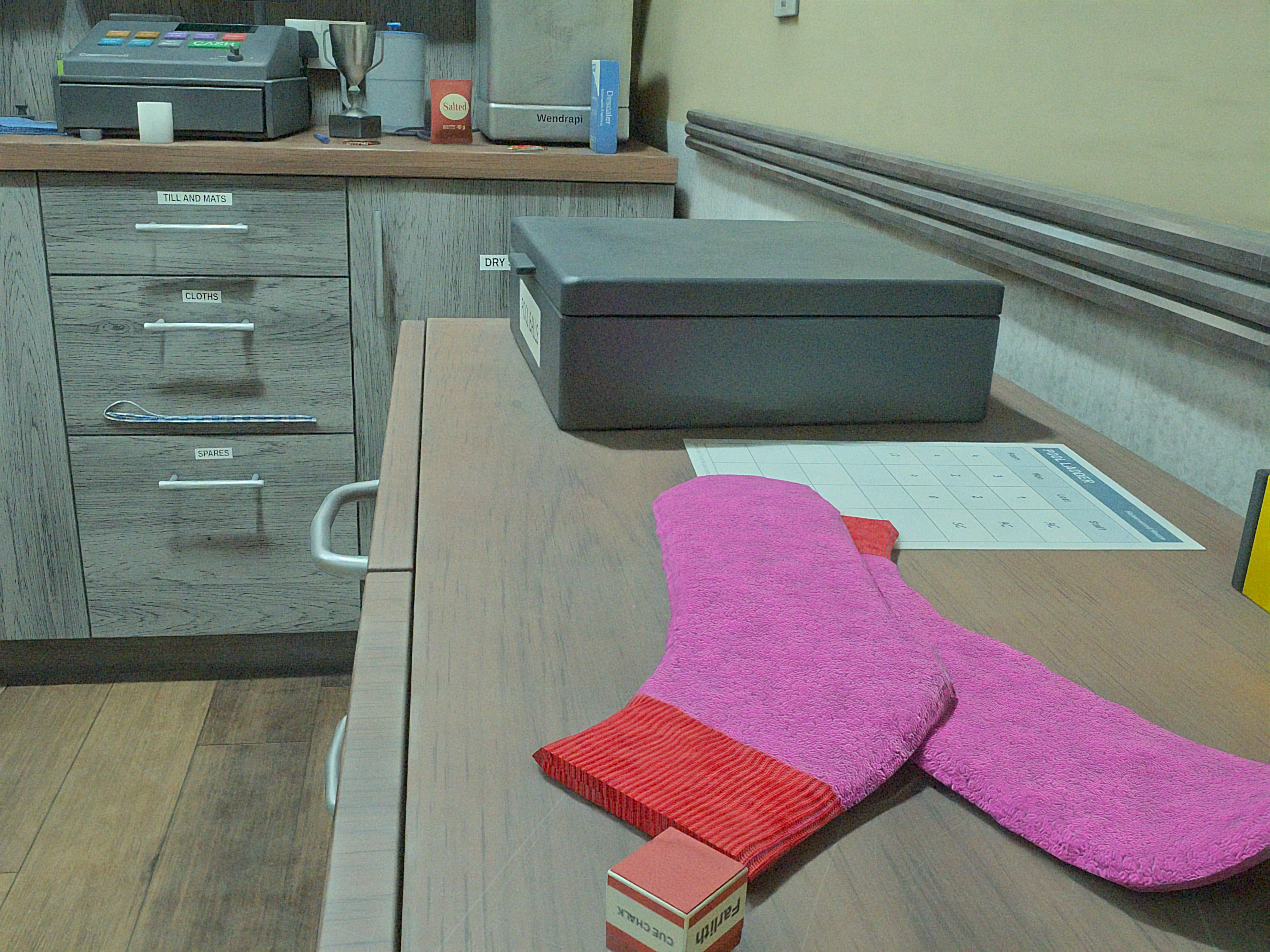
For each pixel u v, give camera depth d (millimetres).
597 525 505
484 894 279
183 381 1857
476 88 2166
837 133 1191
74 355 1817
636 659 394
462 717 354
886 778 321
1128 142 684
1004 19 832
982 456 618
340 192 1800
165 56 1811
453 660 388
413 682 373
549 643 402
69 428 1853
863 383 654
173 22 1953
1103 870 286
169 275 1812
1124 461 622
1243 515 589
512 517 510
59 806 1698
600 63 1819
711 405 640
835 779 315
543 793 319
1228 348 567
